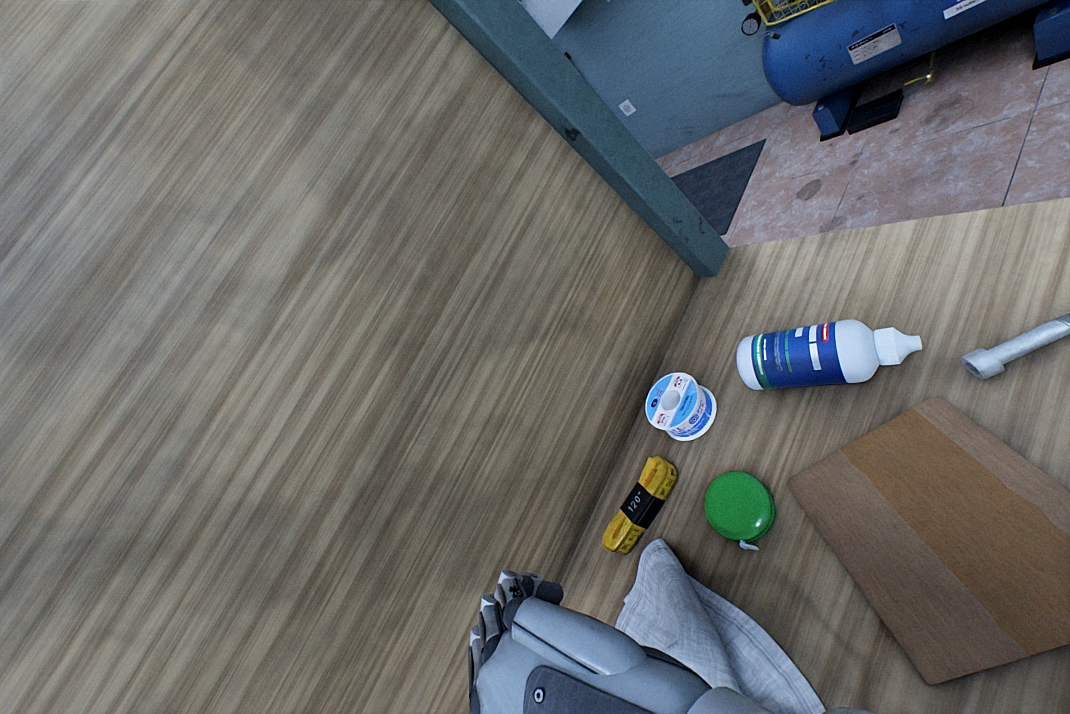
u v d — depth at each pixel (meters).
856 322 0.256
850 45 1.193
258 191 0.240
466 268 0.310
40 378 0.203
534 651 0.113
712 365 0.375
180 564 0.241
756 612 0.254
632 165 0.353
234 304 0.240
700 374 0.381
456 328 0.311
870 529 0.227
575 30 2.013
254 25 0.230
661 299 0.420
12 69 0.188
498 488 0.346
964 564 0.194
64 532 0.214
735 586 0.270
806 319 0.323
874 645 0.207
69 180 0.201
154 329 0.223
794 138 1.663
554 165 0.338
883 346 0.243
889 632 0.205
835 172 1.415
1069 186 0.894
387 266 0.281
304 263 0.255
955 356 0.238
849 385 0.275
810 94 1.392
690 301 0.441
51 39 0.193
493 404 0.335
